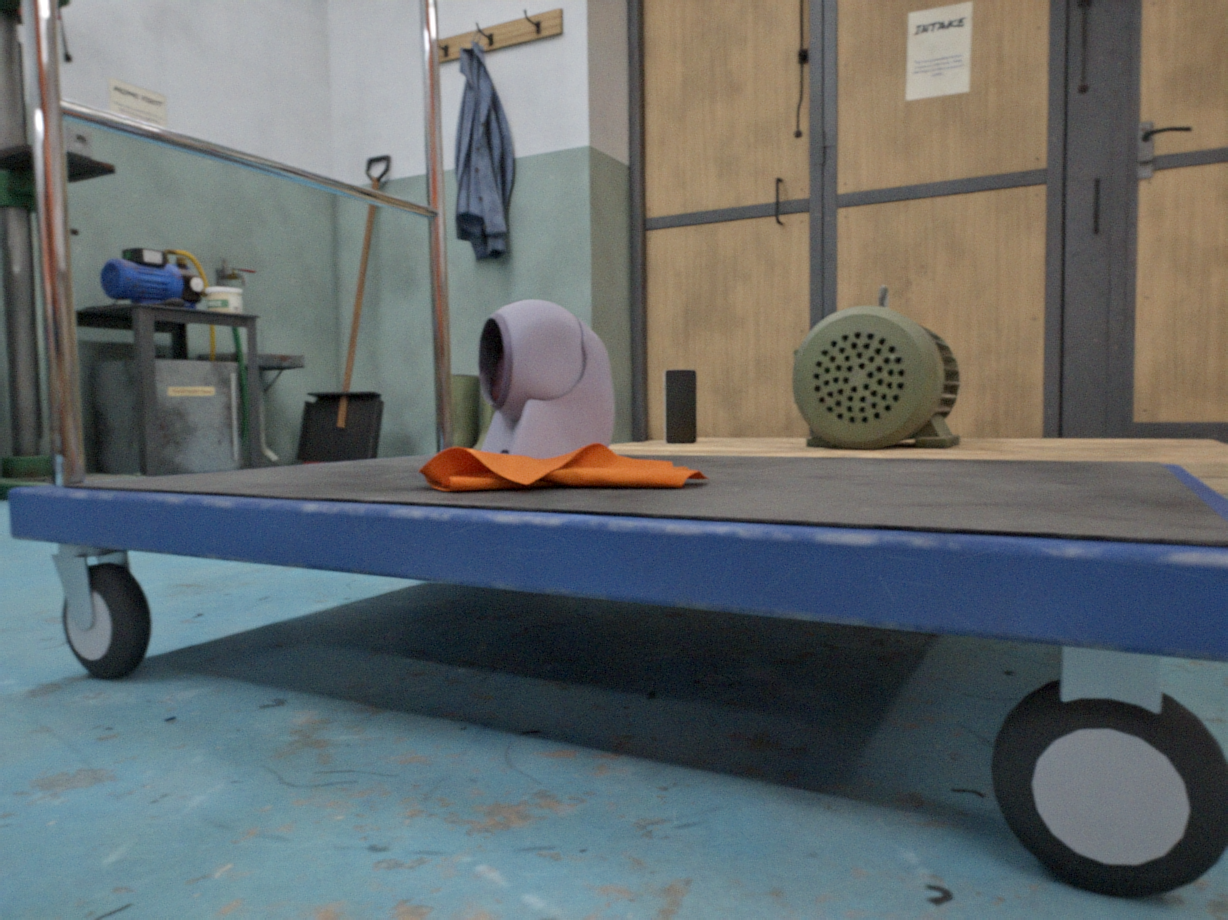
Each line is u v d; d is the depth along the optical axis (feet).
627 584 1.578
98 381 9.446
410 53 12.082
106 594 2.438
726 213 11.421
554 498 1.907
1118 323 9.431
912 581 1.347
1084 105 9.473
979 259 10.065
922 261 10.353
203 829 1.596
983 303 10.072
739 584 1.479
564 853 1.493
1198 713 2.120
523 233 11.402
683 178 11.691
